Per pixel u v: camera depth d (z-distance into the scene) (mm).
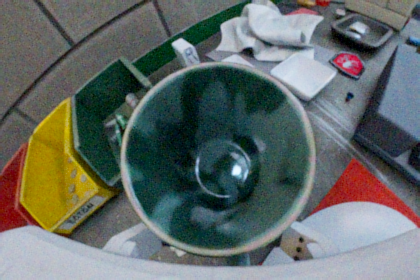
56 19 200
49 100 274
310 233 61
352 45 284
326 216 147
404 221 110
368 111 174
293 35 250
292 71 268
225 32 376
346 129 200
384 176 152
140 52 349
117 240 59
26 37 181
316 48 300
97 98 301
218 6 384
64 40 231
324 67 228
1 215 182
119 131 276
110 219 218
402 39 261
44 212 187
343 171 174
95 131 266
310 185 51
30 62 208
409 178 130
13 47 173
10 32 157
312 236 58
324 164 186
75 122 209
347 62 255
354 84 234
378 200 141
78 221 205
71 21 219
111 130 313
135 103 295
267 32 283
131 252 54
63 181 272
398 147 129
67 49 244
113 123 305
